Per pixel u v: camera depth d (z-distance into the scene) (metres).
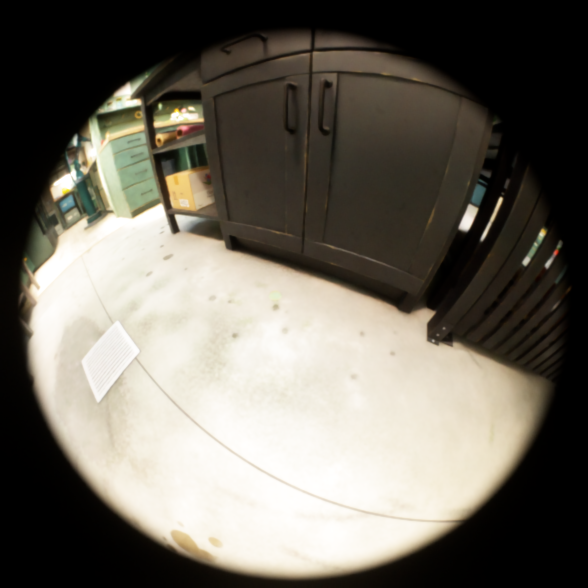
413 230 0.363
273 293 0.590
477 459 0.213
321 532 0.172
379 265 0.469
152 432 0.284
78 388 0.292
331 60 0.158
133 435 0.265
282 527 0.182
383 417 0.339
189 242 0.843
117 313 0.512
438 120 0.172
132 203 1.212
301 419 0.345
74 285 0.632
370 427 0.327
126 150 0.862
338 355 0.451
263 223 0.569
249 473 0.260
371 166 0.315
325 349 0.463
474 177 0.213
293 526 0.184
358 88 0.196
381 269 0.473
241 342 0.470
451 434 0.282
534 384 0.289
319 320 0.526
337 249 0.503
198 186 0.683
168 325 0.494
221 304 0.558
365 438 0.311
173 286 0.614
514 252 0.207
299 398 0.377
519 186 0.131
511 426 0.233
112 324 0.477
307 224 0.493
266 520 0.191
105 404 0.293
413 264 0.413
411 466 0.252
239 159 0.434
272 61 0.186
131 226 1.149
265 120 0.323
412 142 0.234
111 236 1.066
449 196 0.262
